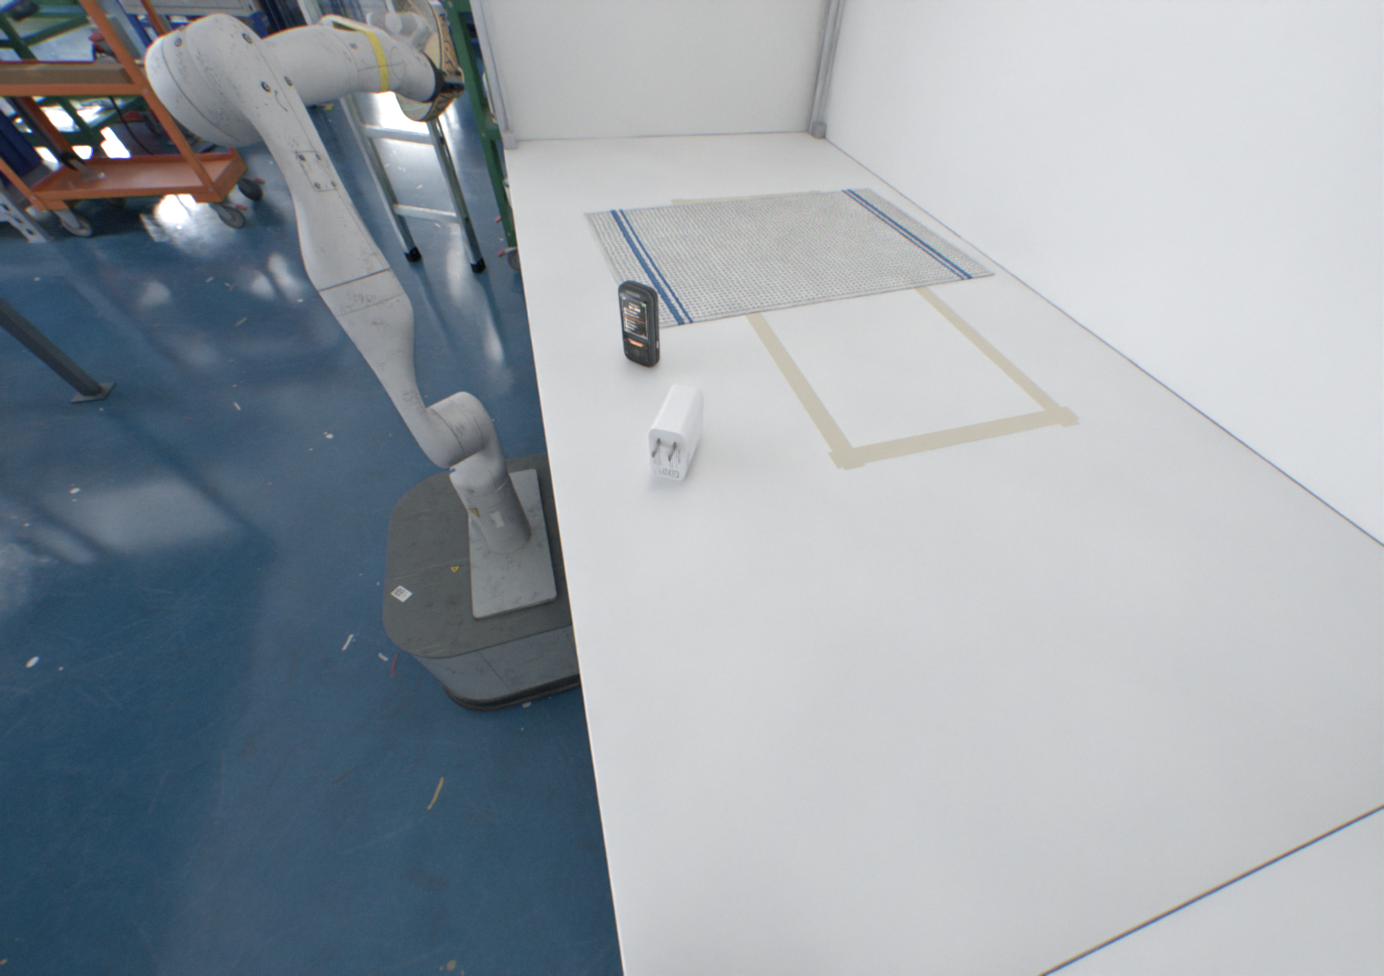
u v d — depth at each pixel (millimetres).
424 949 836
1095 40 636
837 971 273
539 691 1078
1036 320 729
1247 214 533
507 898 883
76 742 1003
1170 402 618
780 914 287
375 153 2001
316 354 1834
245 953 822
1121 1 602
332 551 1311
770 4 1063
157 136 3155
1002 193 805
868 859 306
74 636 1137
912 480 512
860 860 306
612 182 987
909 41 925
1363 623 431
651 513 468
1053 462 539
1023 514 490
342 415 1638
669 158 1092
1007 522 482
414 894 880
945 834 316
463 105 3912
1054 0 673
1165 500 512
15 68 1882
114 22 2675
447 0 1569
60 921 835
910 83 943
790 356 640
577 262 771
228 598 1214
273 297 2059
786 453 527
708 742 344
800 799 325
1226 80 528
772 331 675
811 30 1117
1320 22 460
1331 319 490
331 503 1410
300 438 1563
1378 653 413
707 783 328
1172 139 581
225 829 925
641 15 1018
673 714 354
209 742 1015
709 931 281
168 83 487
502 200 2022
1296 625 426
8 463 1442
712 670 376
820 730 352
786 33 1108
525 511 1037
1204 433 583
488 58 981
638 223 865
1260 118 509
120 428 1551
